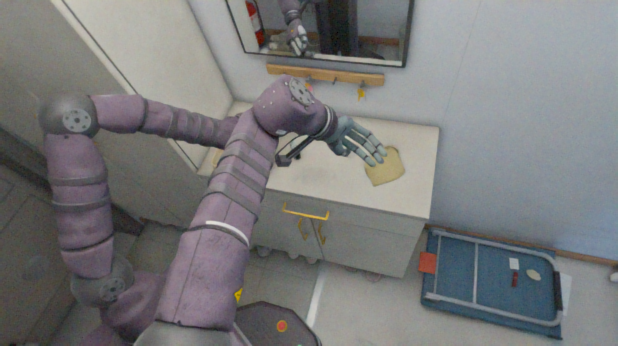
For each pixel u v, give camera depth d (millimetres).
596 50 809
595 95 913
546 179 1270
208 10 1012
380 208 1041
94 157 635
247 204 430
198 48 1087
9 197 1504
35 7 672
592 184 1225
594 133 1024
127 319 730
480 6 793
